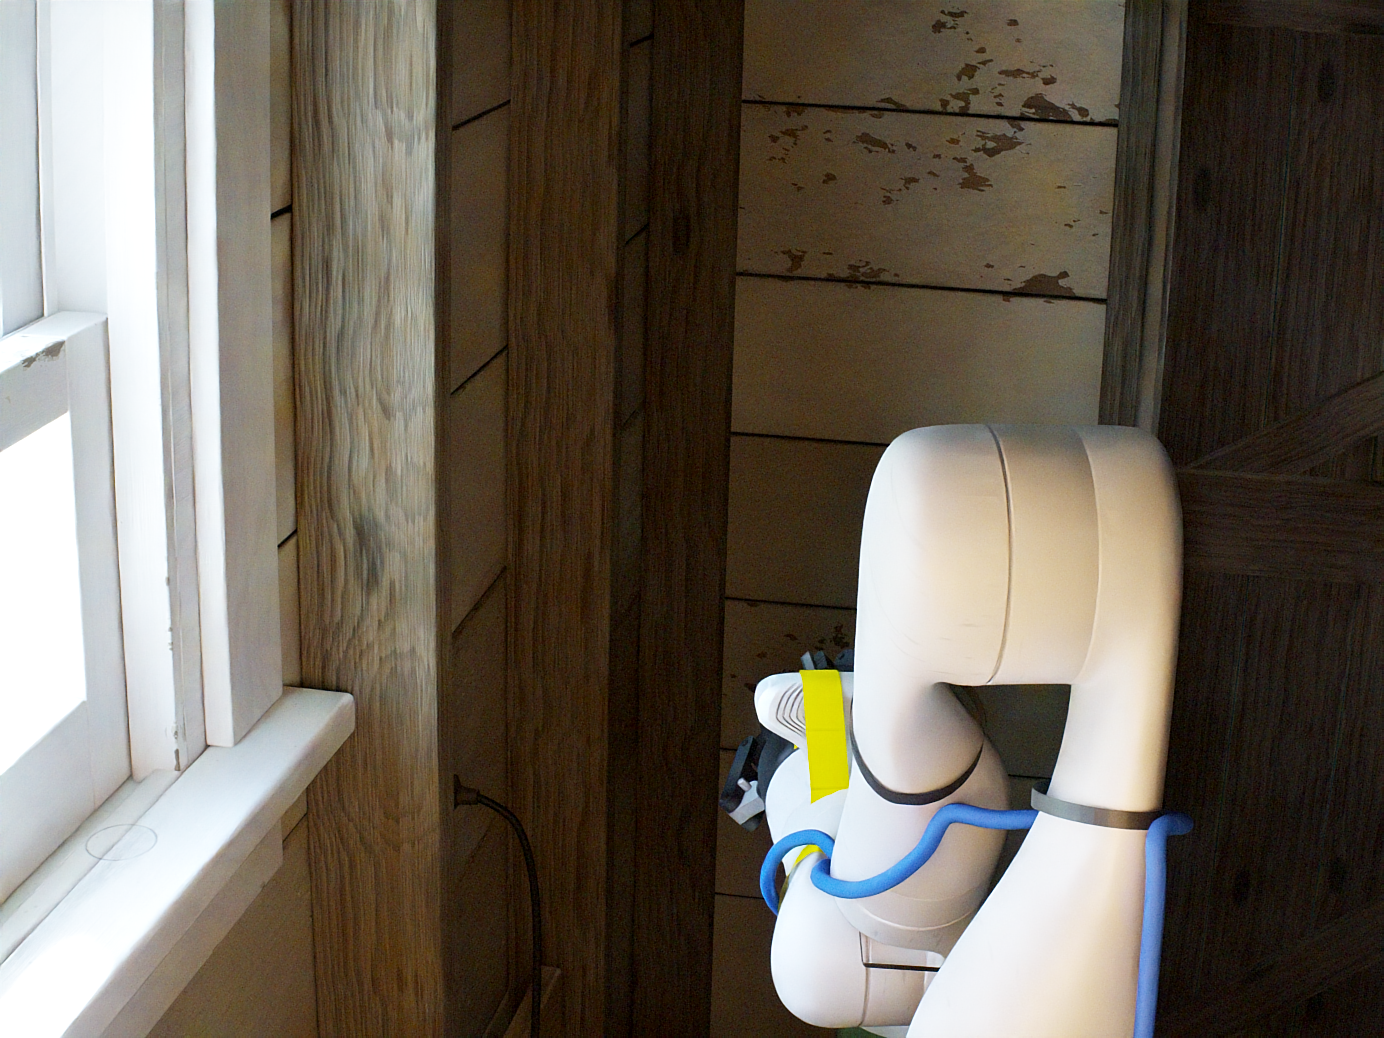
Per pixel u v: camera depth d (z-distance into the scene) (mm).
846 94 2345
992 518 755
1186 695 2661
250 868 1313
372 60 1282
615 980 2556
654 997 2649
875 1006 1018
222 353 1206
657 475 2460
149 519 1194
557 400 1850
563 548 1887
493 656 1886
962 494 757
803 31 2334
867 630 807
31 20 1123
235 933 1319
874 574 785
